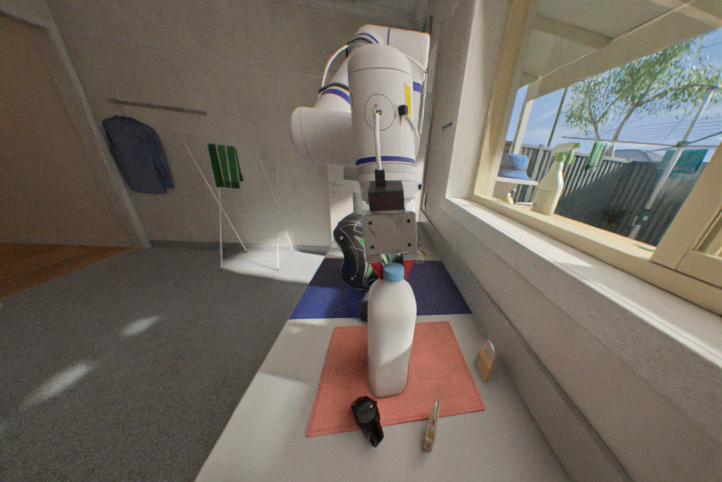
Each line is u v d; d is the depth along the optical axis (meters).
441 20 1.212
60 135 1.912
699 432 0.198
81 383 1.066
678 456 0.211
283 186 2.431
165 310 1.591
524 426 0.373
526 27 0.762
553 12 1.524
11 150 1.890
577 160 3.166
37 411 0.935
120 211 2.182
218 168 1.814
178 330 1.442
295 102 2.130
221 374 1.205
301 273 2.300
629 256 0.352
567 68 2.040
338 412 0.359
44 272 1.809
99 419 0.943
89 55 1.742
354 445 0.322
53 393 1.008
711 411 0.181
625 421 0.259
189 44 1.826
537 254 0.397
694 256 0.280
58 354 1.184
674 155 2.053
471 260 0.715
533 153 3.012
